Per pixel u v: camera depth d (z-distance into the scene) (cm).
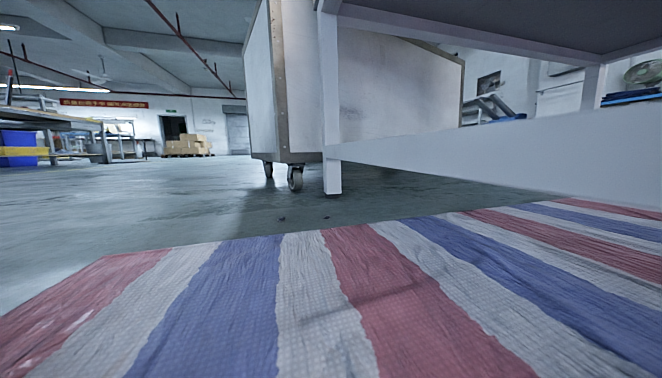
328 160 61.7
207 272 25.7
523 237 34.4
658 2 59.0
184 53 437.8
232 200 63.6
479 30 71.4
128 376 13.8
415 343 15.9
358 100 79.1
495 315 18.5
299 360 14.7
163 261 28.3
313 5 59.7
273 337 16.5
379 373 13.8
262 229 39.7
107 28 393.4
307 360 14.7
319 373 13.9
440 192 71.0
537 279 23.2
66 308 20.0
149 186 92.2
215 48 447.8
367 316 18.5
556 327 17.2
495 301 20.2
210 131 793.8
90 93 680.9
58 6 314.7
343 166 189.6
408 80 94.0
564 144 8.9
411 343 15.9
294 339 16.3
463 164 14.0
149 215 49.5
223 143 813.8
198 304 20.3
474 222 41.7
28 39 376.3
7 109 181.3
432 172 17.0
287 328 17.3
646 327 17.0
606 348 15.1
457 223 41.2
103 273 25.7
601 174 7.9
